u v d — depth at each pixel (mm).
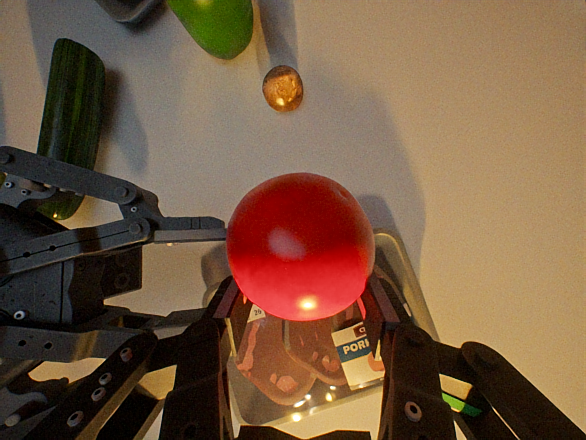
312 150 254
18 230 90
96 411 51
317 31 262
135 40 272
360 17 261
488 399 55
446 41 254
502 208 240
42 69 276
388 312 79
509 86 248
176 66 268
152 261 255
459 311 236
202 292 250
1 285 87
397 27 258
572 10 249
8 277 88
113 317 105
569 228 236
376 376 204
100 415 51
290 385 211
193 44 269
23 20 281
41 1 282
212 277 251
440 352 68
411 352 63
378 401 235
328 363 209
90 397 53
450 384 62
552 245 236
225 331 78
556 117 243
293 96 234
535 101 245
